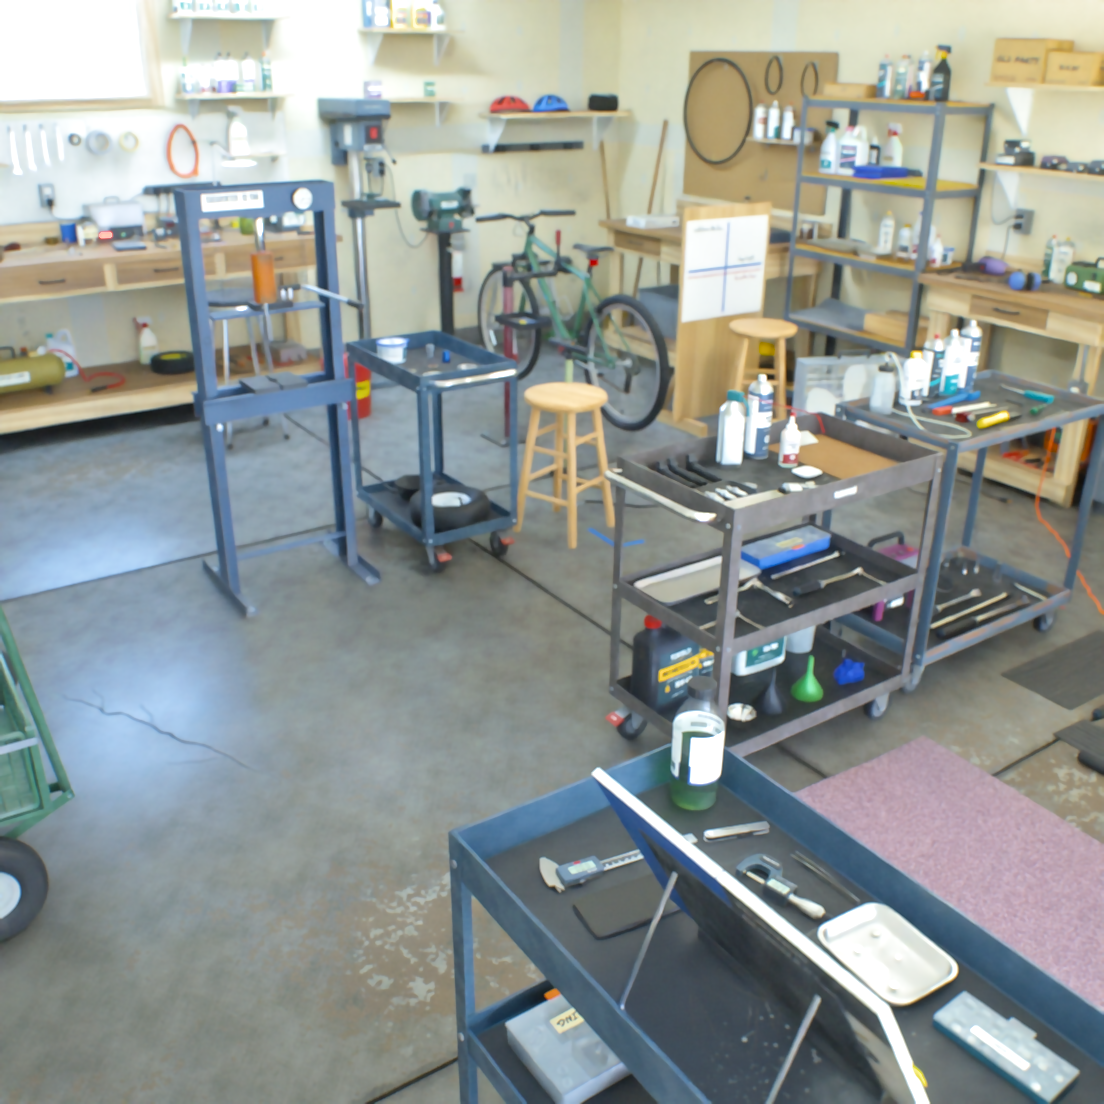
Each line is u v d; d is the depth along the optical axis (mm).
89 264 5264
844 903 1431
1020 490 5067
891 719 3280
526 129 7124
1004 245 5303
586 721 3258
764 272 5813
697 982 1305
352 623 3806
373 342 4337
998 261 5093
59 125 5564
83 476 5111
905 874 1392
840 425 3190
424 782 2974
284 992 2289
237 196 3489
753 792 1614
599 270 7846
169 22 5706
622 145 7526
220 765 3031
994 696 3402
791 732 2965
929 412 3353
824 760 3085
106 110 5687
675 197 7201
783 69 6163
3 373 5396
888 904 1428
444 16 6344
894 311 5759
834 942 1363
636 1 7072
